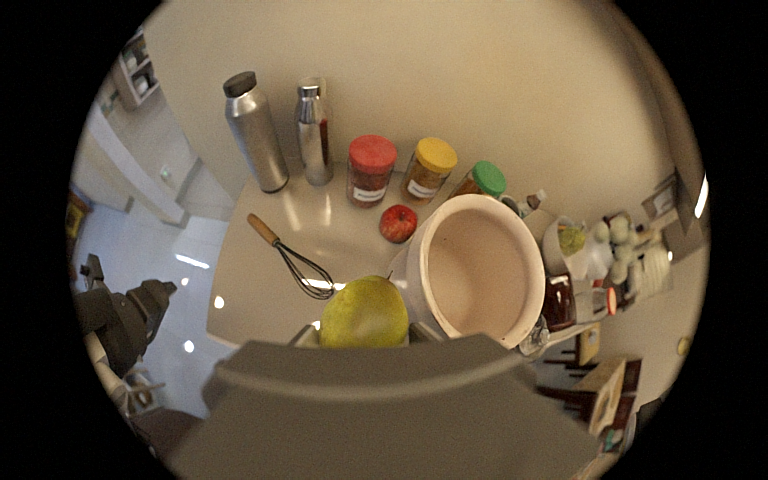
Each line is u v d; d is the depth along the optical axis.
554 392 0.769
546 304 0.350
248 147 0.270
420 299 0.195
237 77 0.174
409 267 0.214
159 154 0.713
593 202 0.480
